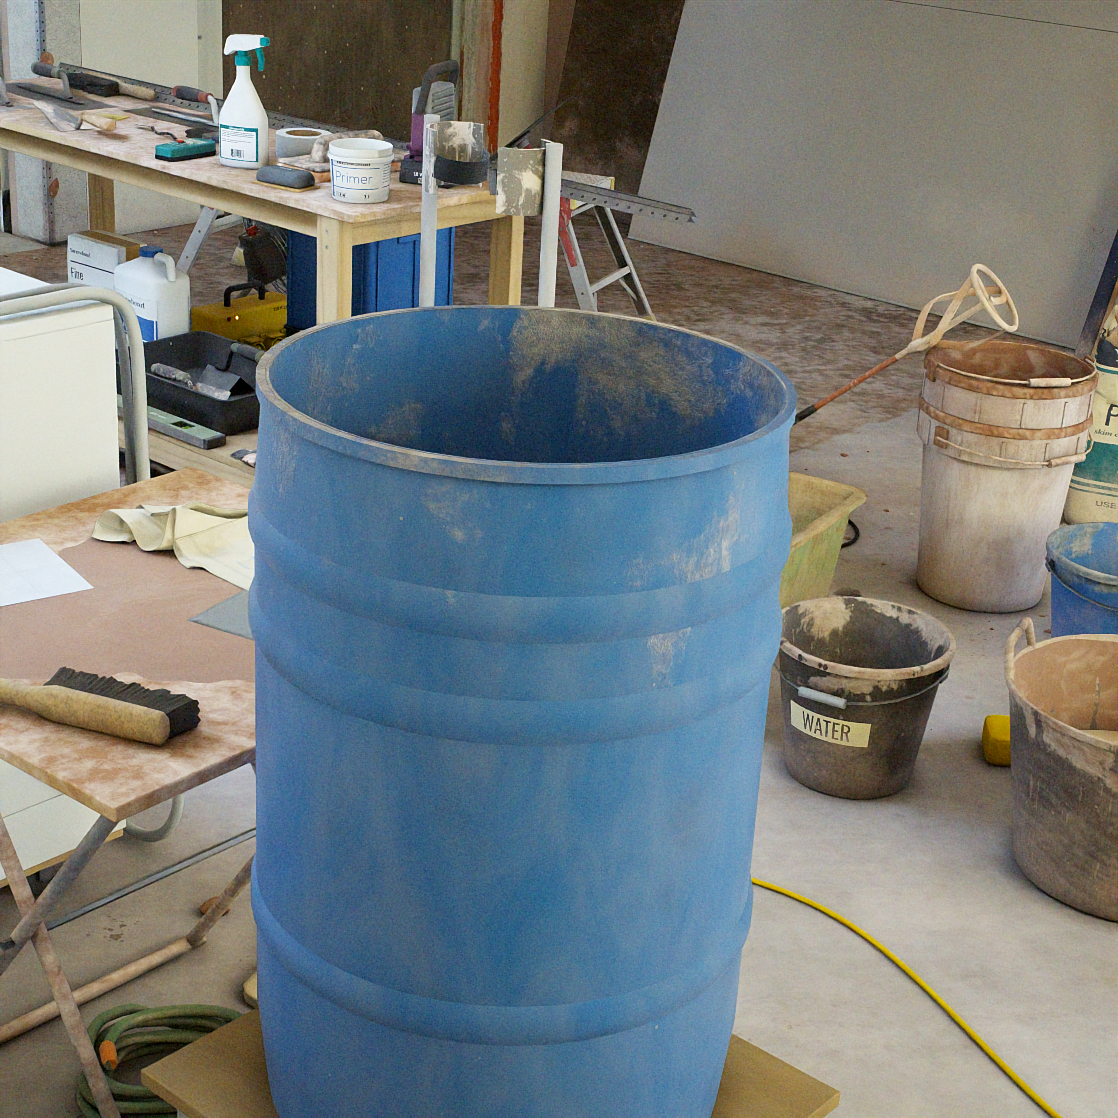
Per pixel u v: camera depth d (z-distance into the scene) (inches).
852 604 140.36
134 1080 103.11
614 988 66.78
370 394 74.59
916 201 257.23
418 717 62.15
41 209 263.48
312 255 187.88
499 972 65.51
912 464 200.44
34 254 260.24
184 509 97.25
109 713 78.98
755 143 272.87
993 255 250.33
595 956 65.94
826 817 132.57
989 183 250.79
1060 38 245.03
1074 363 165.68
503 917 64.69
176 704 79.53
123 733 79.03
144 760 77.81
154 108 184.17
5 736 79.04
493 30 315.76
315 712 64.72
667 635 62.28
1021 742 122.95
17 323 102.66
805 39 268.04
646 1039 68.47
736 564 63.33
